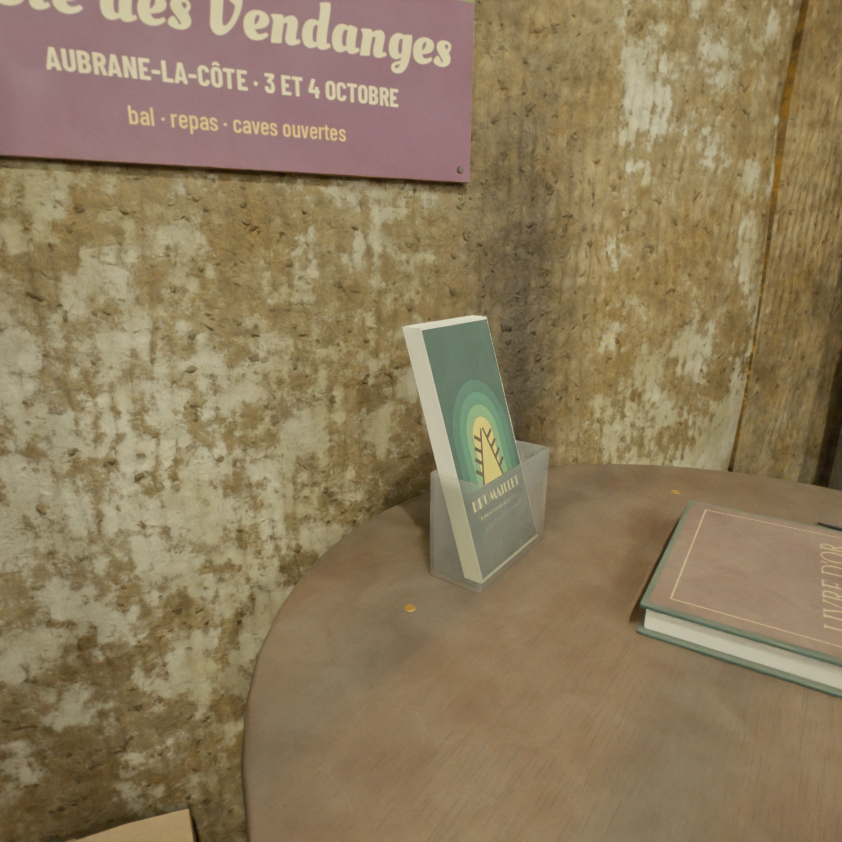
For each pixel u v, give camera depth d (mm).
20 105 465
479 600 456
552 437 786
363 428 670
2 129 465
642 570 501
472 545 467
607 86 689
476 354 506
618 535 562
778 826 278
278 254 585
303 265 598
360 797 292
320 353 629
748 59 763
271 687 367
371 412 669
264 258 581
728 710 349
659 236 777
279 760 314
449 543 543
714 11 722
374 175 592
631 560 517
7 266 497
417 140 601
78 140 486
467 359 494
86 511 572
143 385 564
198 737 684
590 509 617
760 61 775
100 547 586
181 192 536
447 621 430
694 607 407
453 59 595
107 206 515
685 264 808
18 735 600
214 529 629
